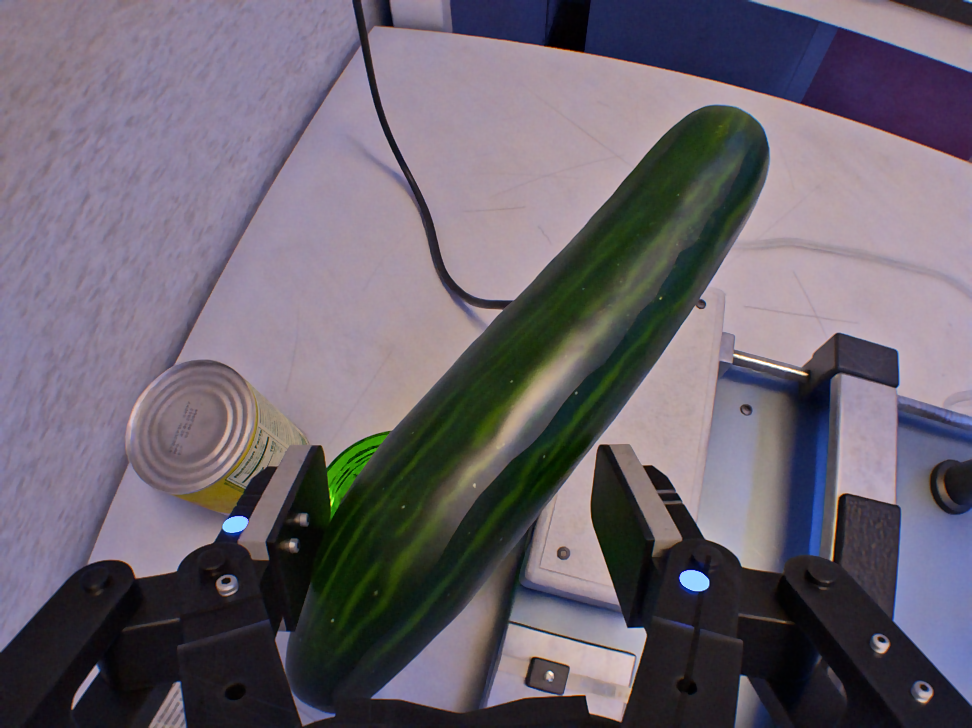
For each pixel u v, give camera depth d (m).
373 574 0.102
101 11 0.245
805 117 0.481
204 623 0.070
